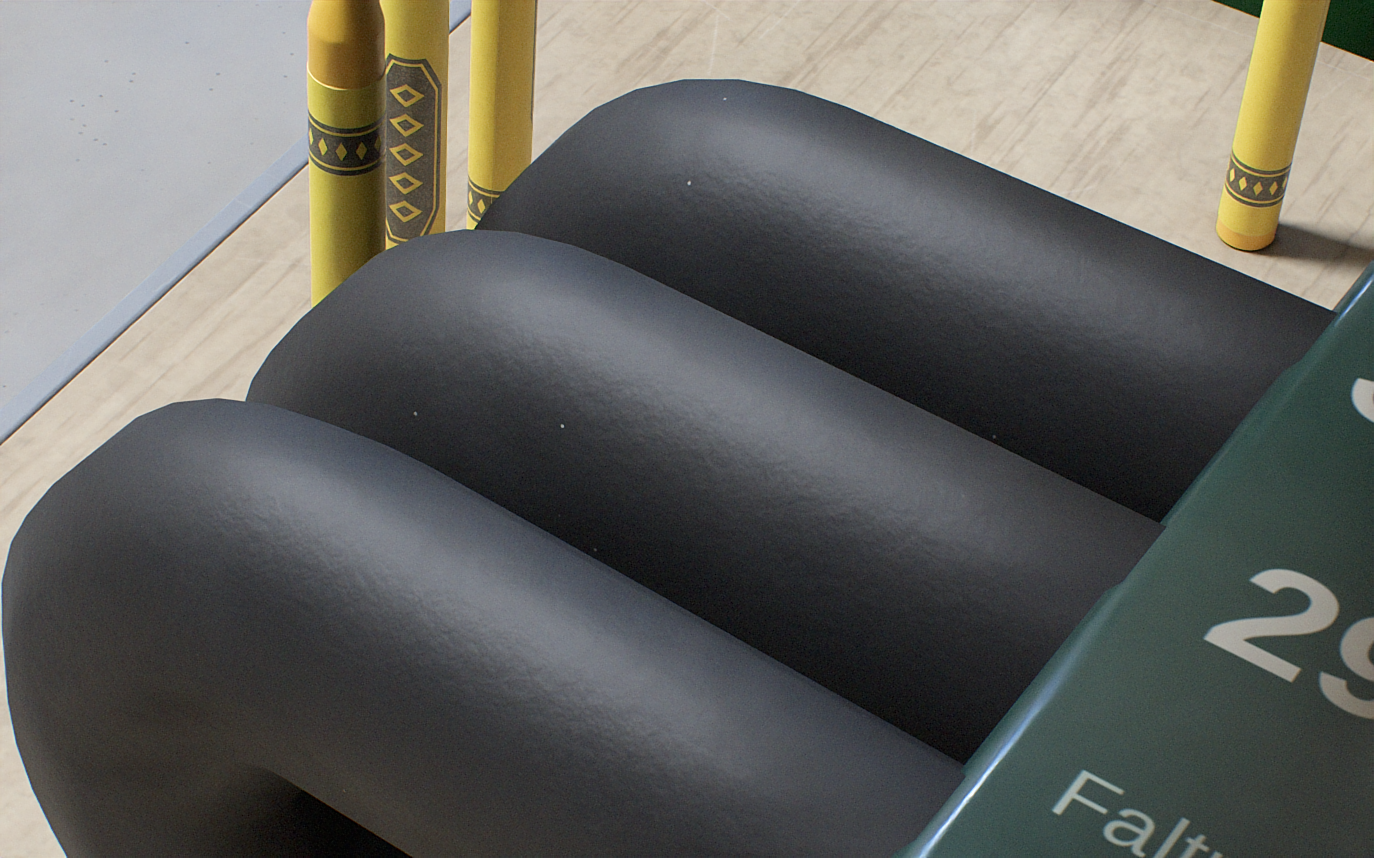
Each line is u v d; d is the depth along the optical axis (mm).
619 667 281
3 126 1216
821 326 332
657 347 309
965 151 472
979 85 482
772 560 305
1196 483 302
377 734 292
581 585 287
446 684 286
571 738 282
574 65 480
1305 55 438
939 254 326
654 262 340
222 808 323
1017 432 326
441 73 405
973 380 326
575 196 346
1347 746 278
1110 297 320
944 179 329
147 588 303
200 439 302
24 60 1244
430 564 288
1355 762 277
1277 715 280
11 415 423
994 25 493
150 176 1201
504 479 318
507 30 420
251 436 300
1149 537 296
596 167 344
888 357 330
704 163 335
